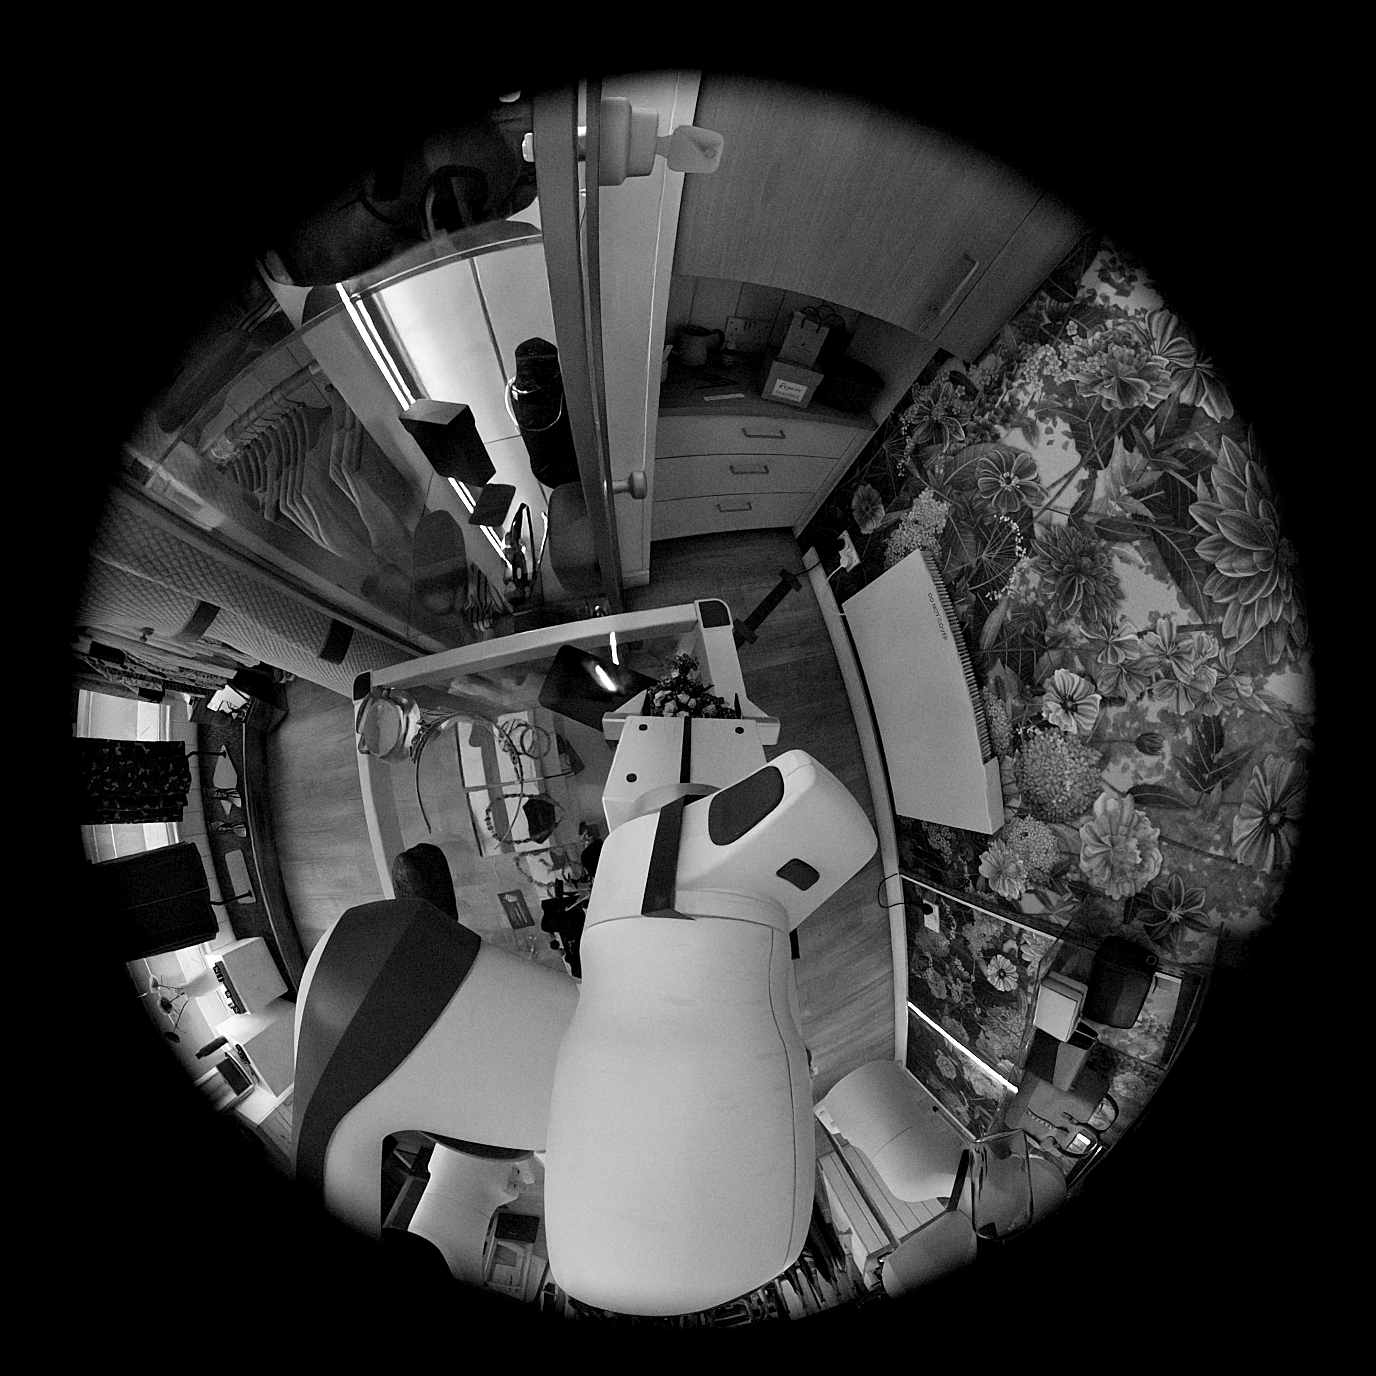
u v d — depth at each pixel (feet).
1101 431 0.679
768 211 0.495
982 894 2.443
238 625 0.571
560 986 0.363
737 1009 0.229
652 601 4.282
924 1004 3.206
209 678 1.365
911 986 3.564
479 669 1.171
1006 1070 1.438
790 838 0.325
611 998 0.243
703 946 0.275
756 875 0.333
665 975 0.253
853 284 0.864
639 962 0.267
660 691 0.911
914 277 0.721
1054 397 0.849
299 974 2.137
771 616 4.502
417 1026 0.173
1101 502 0.904
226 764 2.267
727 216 0.531
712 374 2.224
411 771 3.482
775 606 4.528
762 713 0.865
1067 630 1.445
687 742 0.648
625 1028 0.208
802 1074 0.187
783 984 0.286
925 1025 3.101
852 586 3.862
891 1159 0.447
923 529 2.524
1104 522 0.937
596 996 0.253
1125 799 1.060
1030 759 1.922
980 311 0.791
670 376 2.149
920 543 2.622
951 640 2.350
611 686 1.103
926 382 1.719
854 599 3.522
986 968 2.224
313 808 3.045
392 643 1.142
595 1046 0.194
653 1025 0.208
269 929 2.055
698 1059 0.177
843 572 3.950
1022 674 1.914
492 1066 0.196
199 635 0.390
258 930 1.957
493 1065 0.197
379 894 3.094
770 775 0.354
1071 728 1.521
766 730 0.813
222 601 0.389
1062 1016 0.767
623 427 1.823
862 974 3.941
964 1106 1.776
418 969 0.221
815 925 3.970
